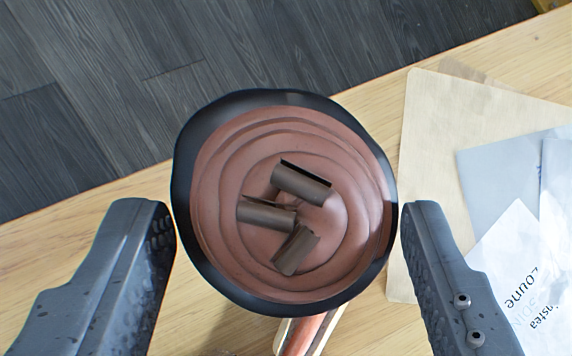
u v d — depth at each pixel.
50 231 0.342
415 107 0.410
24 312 0.345
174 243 0.111
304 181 0.086
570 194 0.469
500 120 0.437
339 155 0.099
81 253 0.350
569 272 0.482
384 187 0.119
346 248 0.103
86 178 1.120
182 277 0.374
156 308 0.096
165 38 1.127
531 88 0.444
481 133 0.433
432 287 0.097
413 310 0.440
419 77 0.407
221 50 1.167
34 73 1.059
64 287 0.077
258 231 0.091
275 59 1.208
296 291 0.107
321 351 0.419
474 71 0.422
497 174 0.443
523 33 0.433
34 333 0.070
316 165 0.092
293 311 0.122
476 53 0.422
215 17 1.153
